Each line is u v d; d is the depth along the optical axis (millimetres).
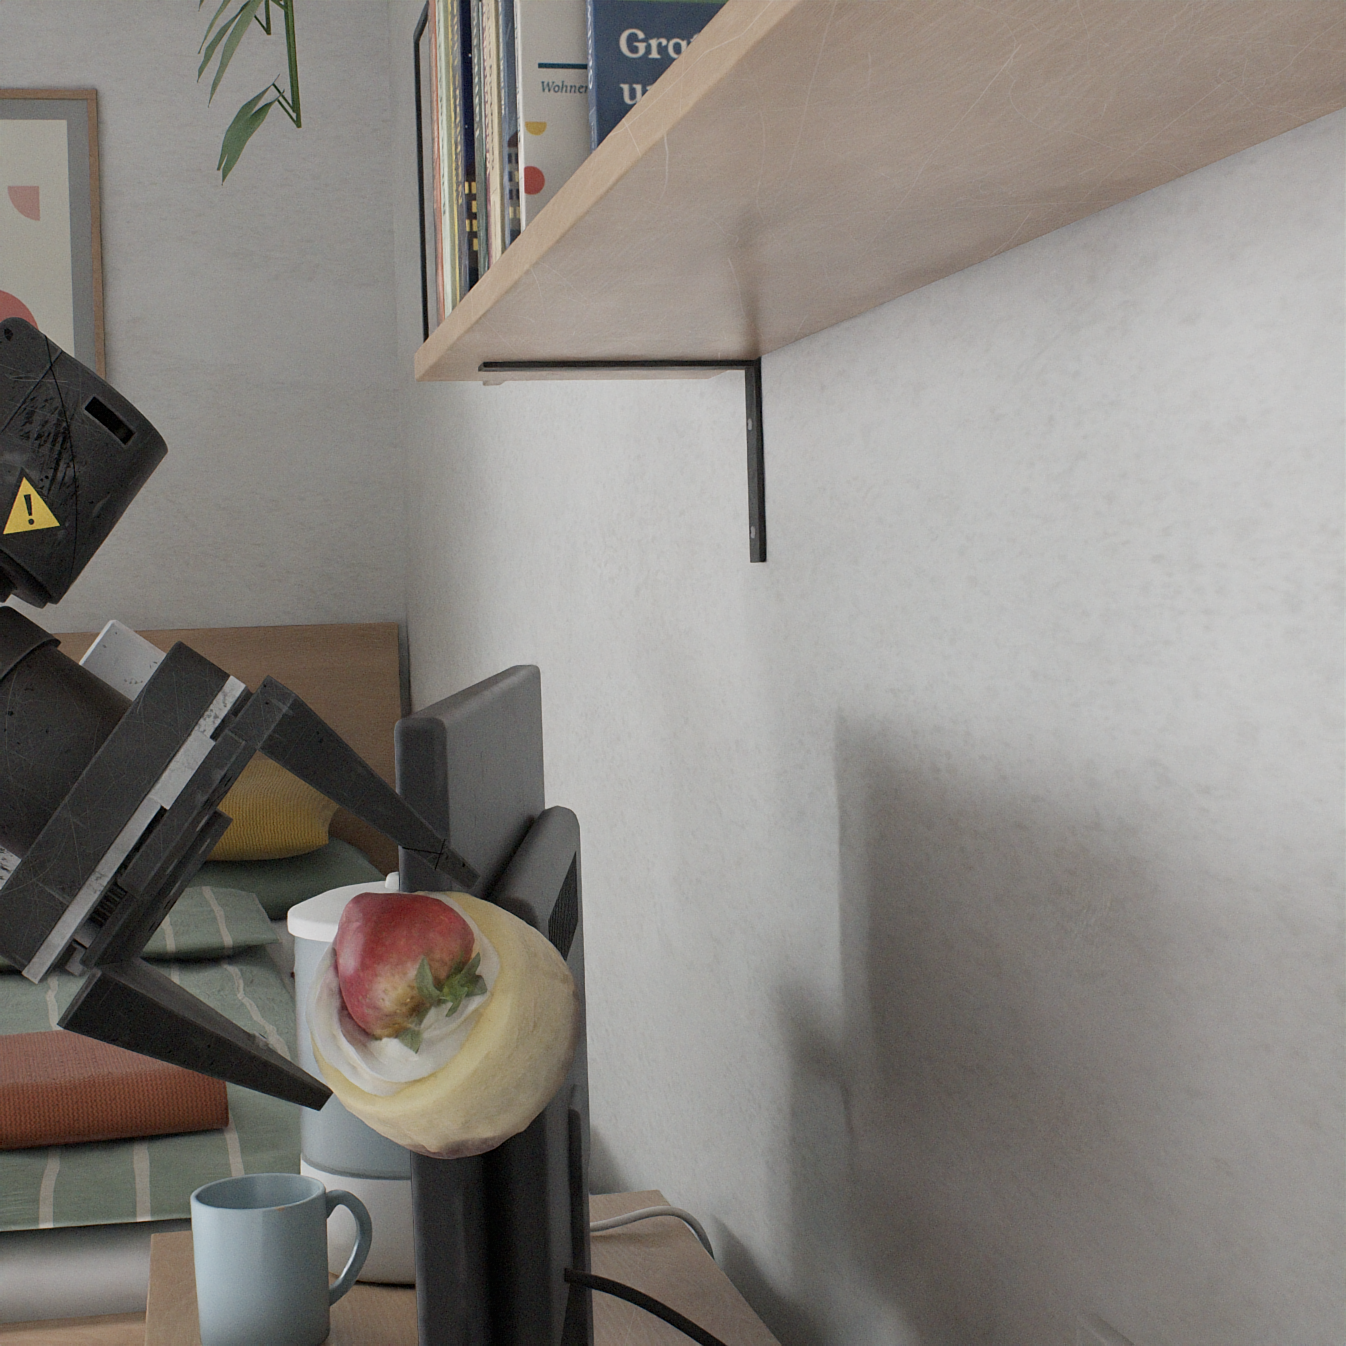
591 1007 2045
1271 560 717
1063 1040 910
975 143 691
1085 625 871
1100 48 568
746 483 1395
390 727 3628
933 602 1051
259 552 3624
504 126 1024
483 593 2688
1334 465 674
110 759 577
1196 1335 793
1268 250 709
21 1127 1705
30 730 580
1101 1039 871
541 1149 874
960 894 1029
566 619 2093
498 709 1005
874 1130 1179
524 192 1008
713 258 922
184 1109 1746
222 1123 1761
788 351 1285
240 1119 1814
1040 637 919
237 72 3578
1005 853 969
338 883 3220
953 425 1012
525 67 1005
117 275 3549
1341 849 679
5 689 582
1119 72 596
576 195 814
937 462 1036
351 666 3609
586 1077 1217
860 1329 1219
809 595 1262
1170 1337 815
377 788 610
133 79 3539
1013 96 624
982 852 998
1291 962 714
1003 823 970
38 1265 1601
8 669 583
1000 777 971
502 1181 870
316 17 3603
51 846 573
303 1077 629
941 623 1040
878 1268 1181
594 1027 2033
